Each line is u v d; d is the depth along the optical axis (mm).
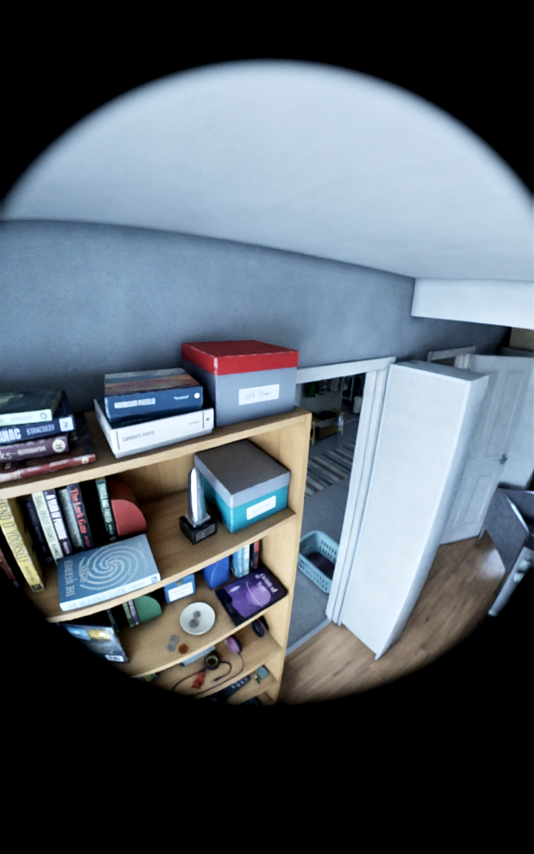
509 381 2262
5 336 528
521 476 2576
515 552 1929
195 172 348
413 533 1388
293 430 744
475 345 2209
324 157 298
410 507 1392
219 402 588
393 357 1413
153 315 708
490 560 2437
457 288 1240
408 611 1639
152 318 708
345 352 1198
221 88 185
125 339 682
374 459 1542
